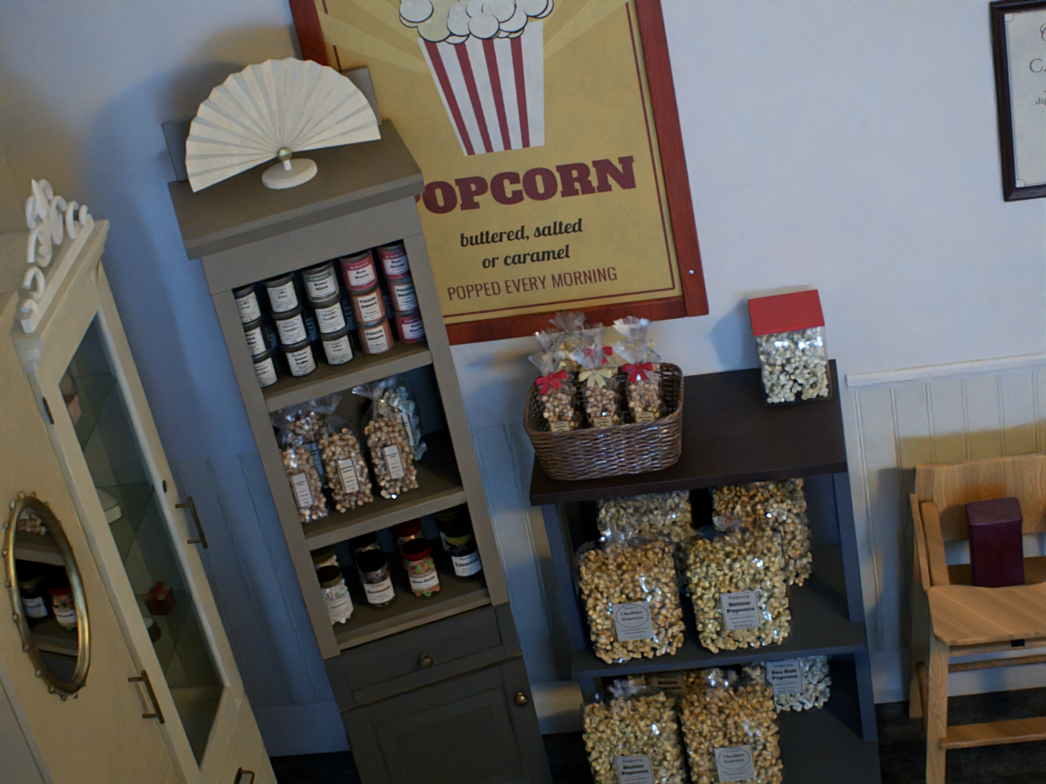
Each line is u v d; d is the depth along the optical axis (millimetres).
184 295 4655
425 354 4304
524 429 4799
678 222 4431
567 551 4607
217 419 4844
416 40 4249
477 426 4803
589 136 4347
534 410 4450
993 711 5072
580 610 4860
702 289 4521
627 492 4341
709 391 4601
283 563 5076
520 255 4522
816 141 4331
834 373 4571
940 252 4459
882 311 4553
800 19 4177
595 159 4377
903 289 4518
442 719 4791
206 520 5017
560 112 4320
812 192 4399
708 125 4328
